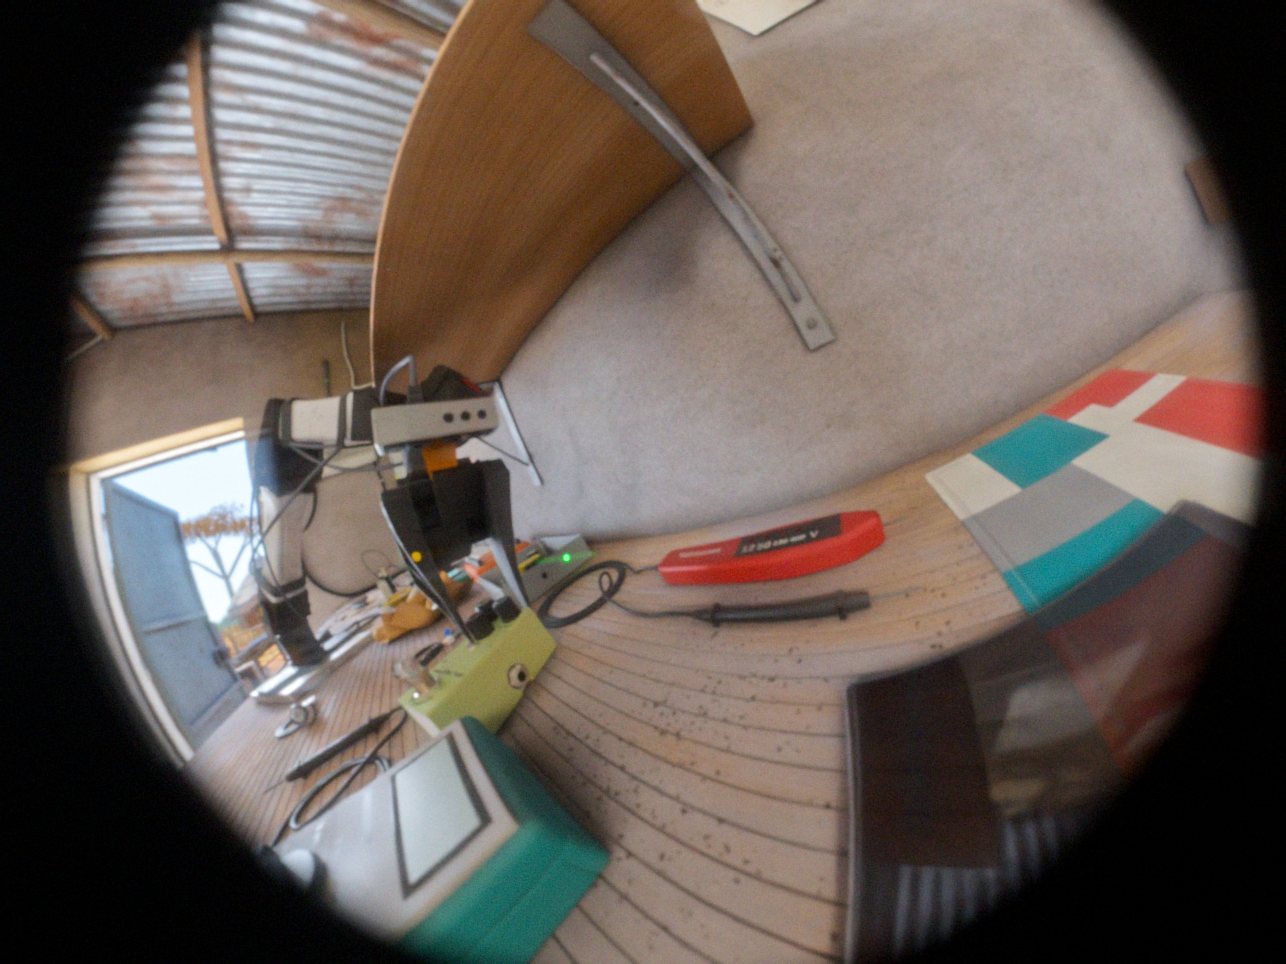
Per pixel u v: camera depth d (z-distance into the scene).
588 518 0.400
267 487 0.135
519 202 0.163
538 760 0.063
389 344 0.204
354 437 0.183
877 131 0.119
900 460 0.179
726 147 0.186
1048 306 0.084
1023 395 0.110
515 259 0.221
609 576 0.249
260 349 0.593
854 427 0.197
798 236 0.184
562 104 0.102
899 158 0.119
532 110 0.098
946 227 0.119
